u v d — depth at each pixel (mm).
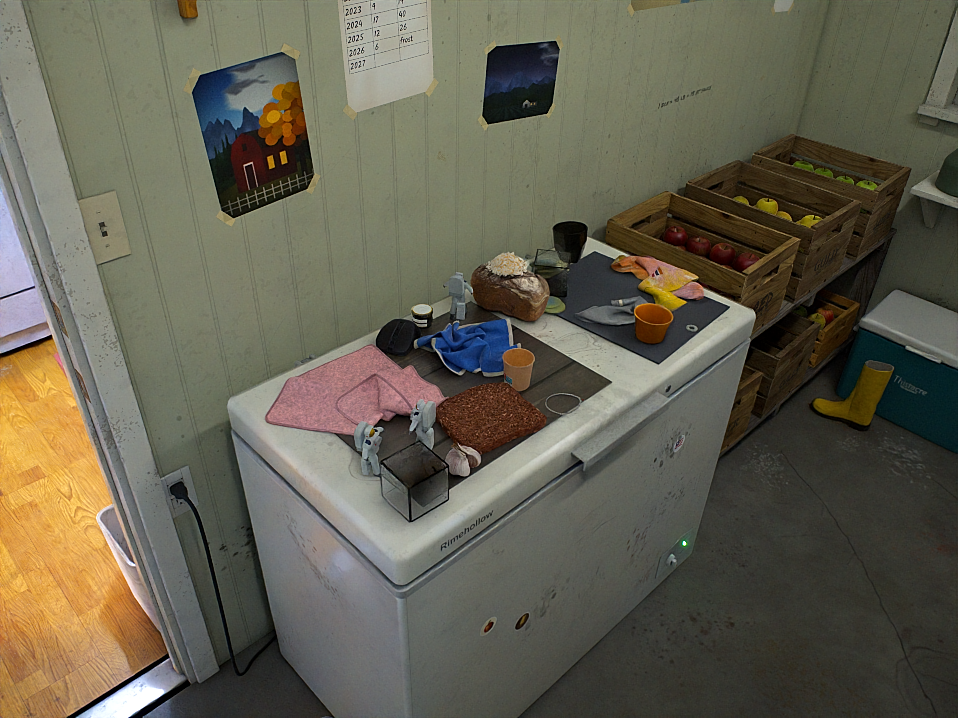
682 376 1590
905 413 2702
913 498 2450
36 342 3048
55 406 2730
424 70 1556
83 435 2609
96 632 1991
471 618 1397
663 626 2049
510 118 1794
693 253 2271
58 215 1166
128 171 1227
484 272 1659
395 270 1751
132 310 1339
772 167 2633
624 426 1444
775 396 2603
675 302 1741
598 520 1613
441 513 1224
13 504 2345
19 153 1102
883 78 2635
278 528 1510
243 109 1319
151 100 1203
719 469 2544
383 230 1671
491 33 1638
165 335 1407
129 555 2056
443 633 1346
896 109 2644
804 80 2791
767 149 2695
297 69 1357
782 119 2802
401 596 1199
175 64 1204
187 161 1290
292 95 1373
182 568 1672
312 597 1528
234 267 1447
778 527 2341
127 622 2019
